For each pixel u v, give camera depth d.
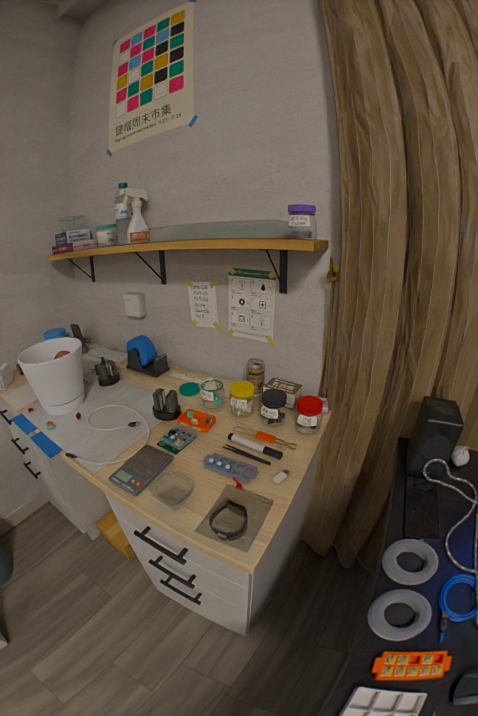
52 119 0.880
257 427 0.708
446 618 0.198
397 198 0.482
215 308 0.913
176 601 0.753
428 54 0.289
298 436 0.666
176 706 0.377
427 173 0.433
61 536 1.019
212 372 1.011
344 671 0.180
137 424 0.708
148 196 0.890
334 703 0.133
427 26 0.251
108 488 0.513
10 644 0.424
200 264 0.885
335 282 0.704
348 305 0.663
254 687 0.463
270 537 0.416
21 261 0.988
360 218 0.565
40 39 0.583
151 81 0.711
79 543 1.004
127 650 0.574
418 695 0.098
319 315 0.756
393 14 0.271
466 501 0.398
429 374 0.548
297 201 0.675
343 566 0.880
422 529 0.367
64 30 0.647
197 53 0.604
